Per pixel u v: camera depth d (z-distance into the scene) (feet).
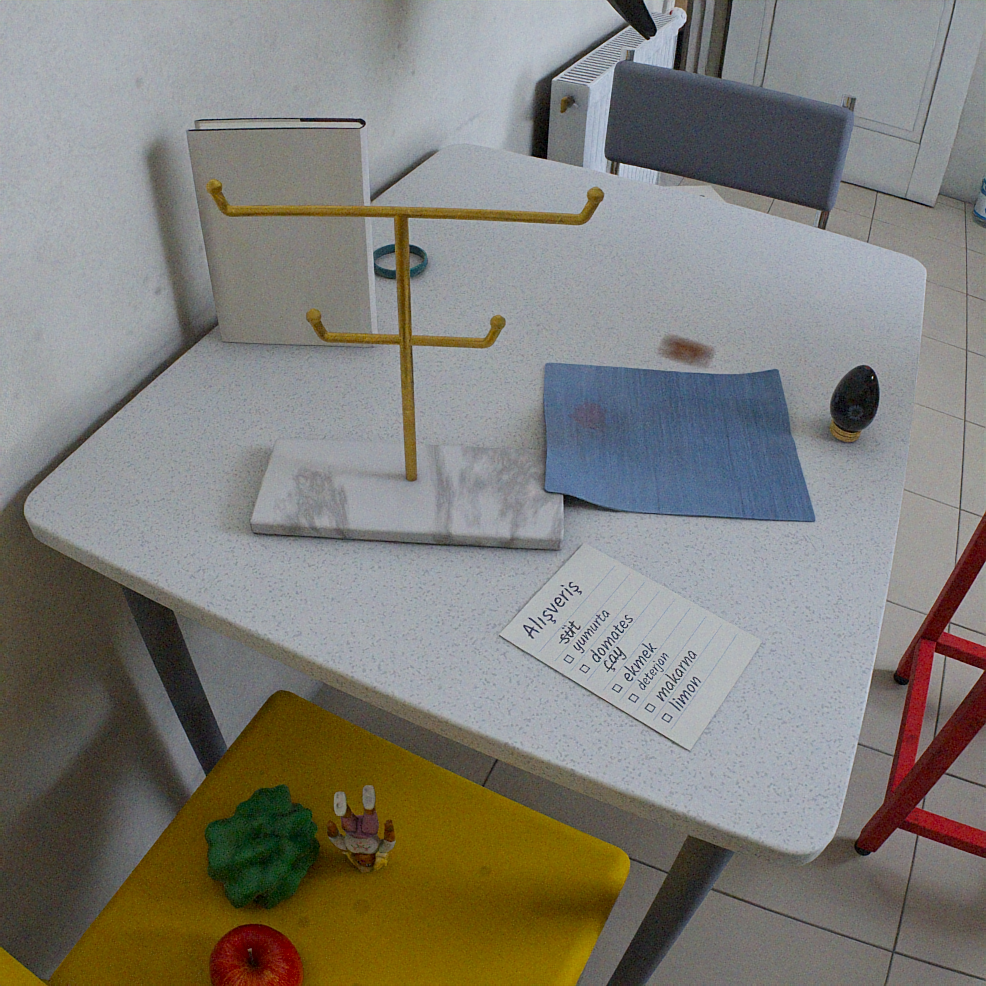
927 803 4.176
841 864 3.961
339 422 2.454
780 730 1.777
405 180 3.568
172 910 2.280
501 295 2.931
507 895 2.361
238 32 2.456
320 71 2.913
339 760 2.661
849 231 8.647
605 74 4.762
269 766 2.636
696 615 1.991
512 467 2.268
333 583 2.047
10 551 2.316
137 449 2.364
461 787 2.609
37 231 2.051
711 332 2.810
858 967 3.575
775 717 1.800
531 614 1.989
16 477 2.260
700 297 2.961
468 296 2.923
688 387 2.588
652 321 2.844
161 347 2.674
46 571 2.482
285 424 2.445
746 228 3.351
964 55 7.968
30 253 2.056
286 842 2.269
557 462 2.274
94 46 1.983
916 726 4.026
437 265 3.066
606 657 1.908
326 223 2.415
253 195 2.360
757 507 2.239
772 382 2.575
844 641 1.941
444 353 2.691
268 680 4.087
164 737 3.370
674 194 3.541
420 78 3.559
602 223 3.324
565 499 2.256
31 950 2.843
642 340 2.764
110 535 2.134
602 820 4.170
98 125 2.106
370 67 3.187
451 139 4.024
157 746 3.339
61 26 1.860
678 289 2.993
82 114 2.041
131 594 2.470
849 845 4.032
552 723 1.793
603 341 2.754
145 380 2.654
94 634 2.783
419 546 2.134
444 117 3.882
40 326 2.174
